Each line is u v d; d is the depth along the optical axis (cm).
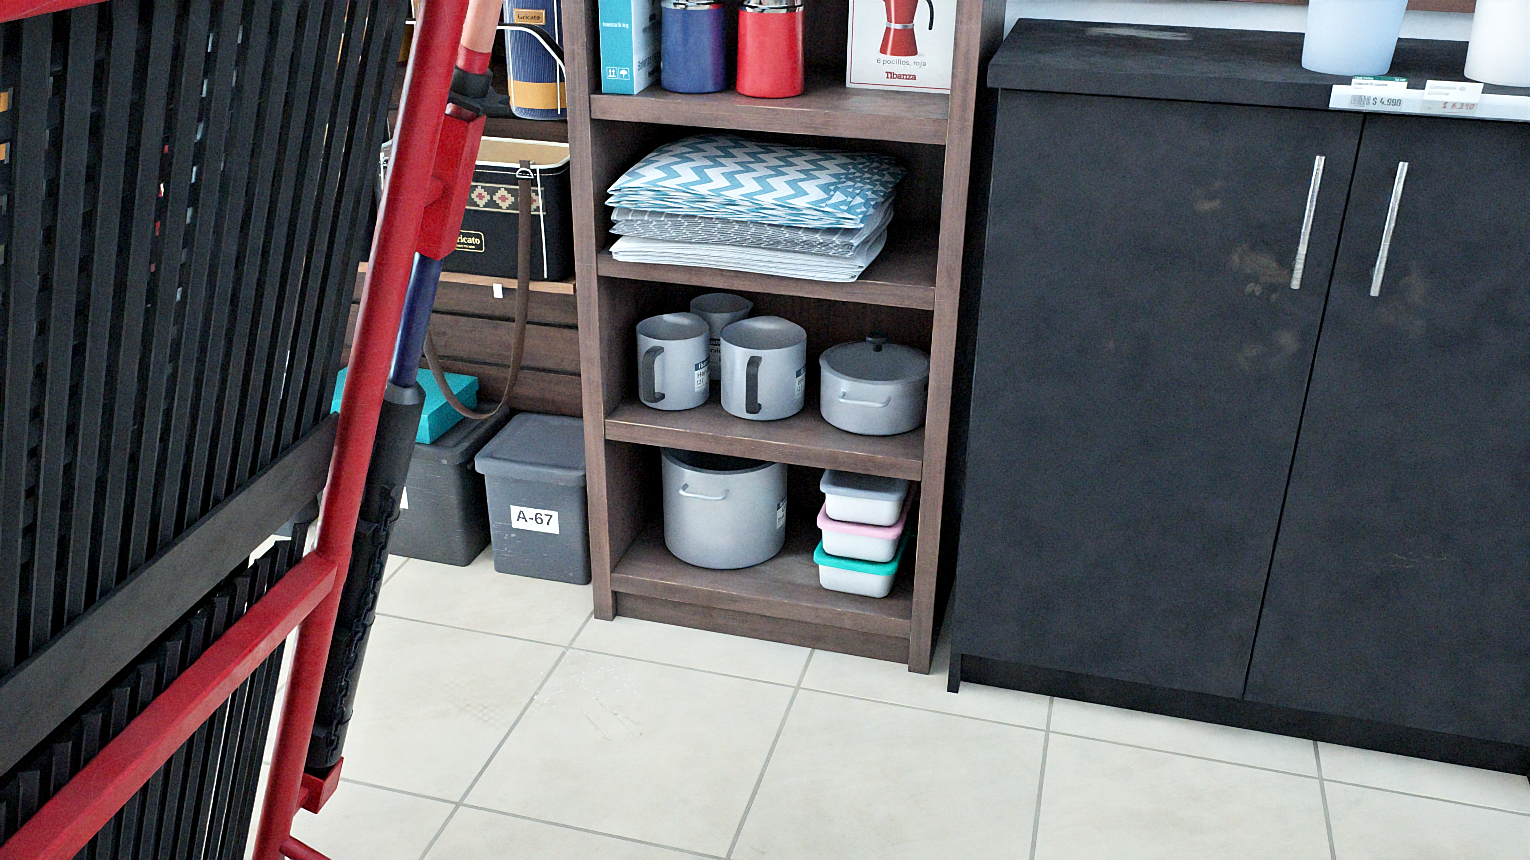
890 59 193.8
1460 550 178.8
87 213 84.6
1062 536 193.9
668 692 212.5
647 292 226.1
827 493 212.9
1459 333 166.9
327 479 124.6
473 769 195.3
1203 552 189.0
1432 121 157.5
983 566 199.5
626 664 219.2
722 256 194.0
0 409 74.3
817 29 209.5
